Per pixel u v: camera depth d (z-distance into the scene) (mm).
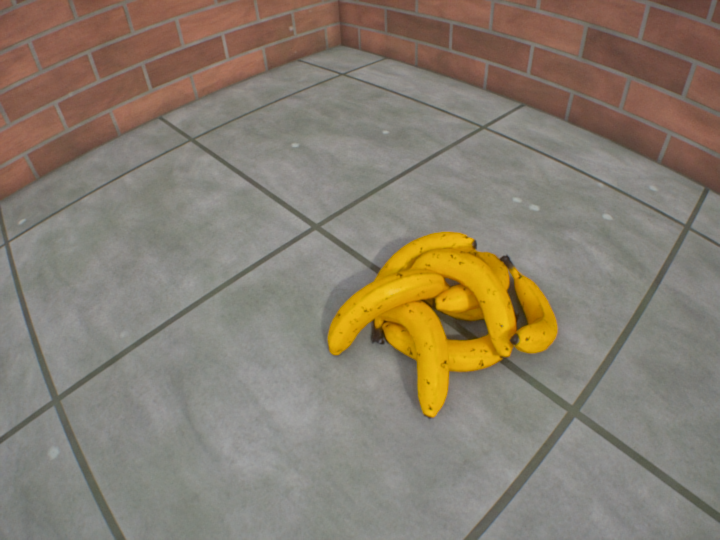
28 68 732
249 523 392
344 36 1262
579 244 635
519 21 842
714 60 595
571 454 421
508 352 463
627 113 782
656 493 380
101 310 589
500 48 917
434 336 454
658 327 522
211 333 554
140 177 828
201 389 498
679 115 700
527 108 949
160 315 578
